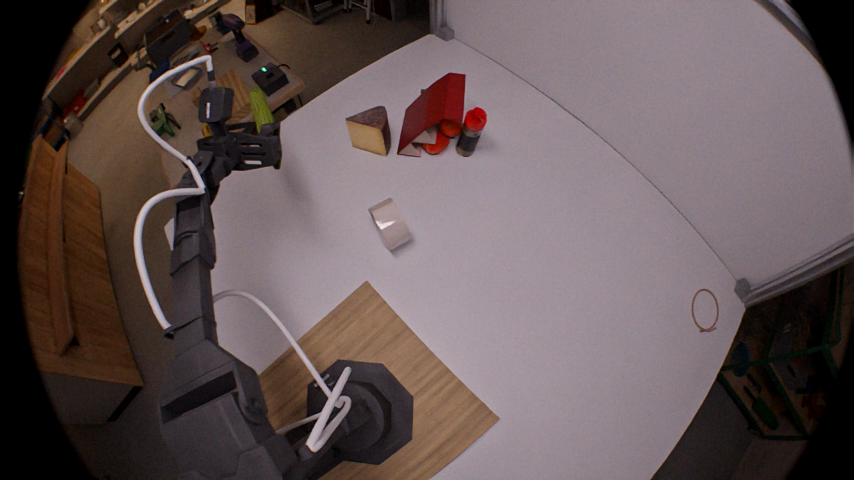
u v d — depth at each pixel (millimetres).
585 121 836
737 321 623
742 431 1156
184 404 183
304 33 2384
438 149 764
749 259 595
